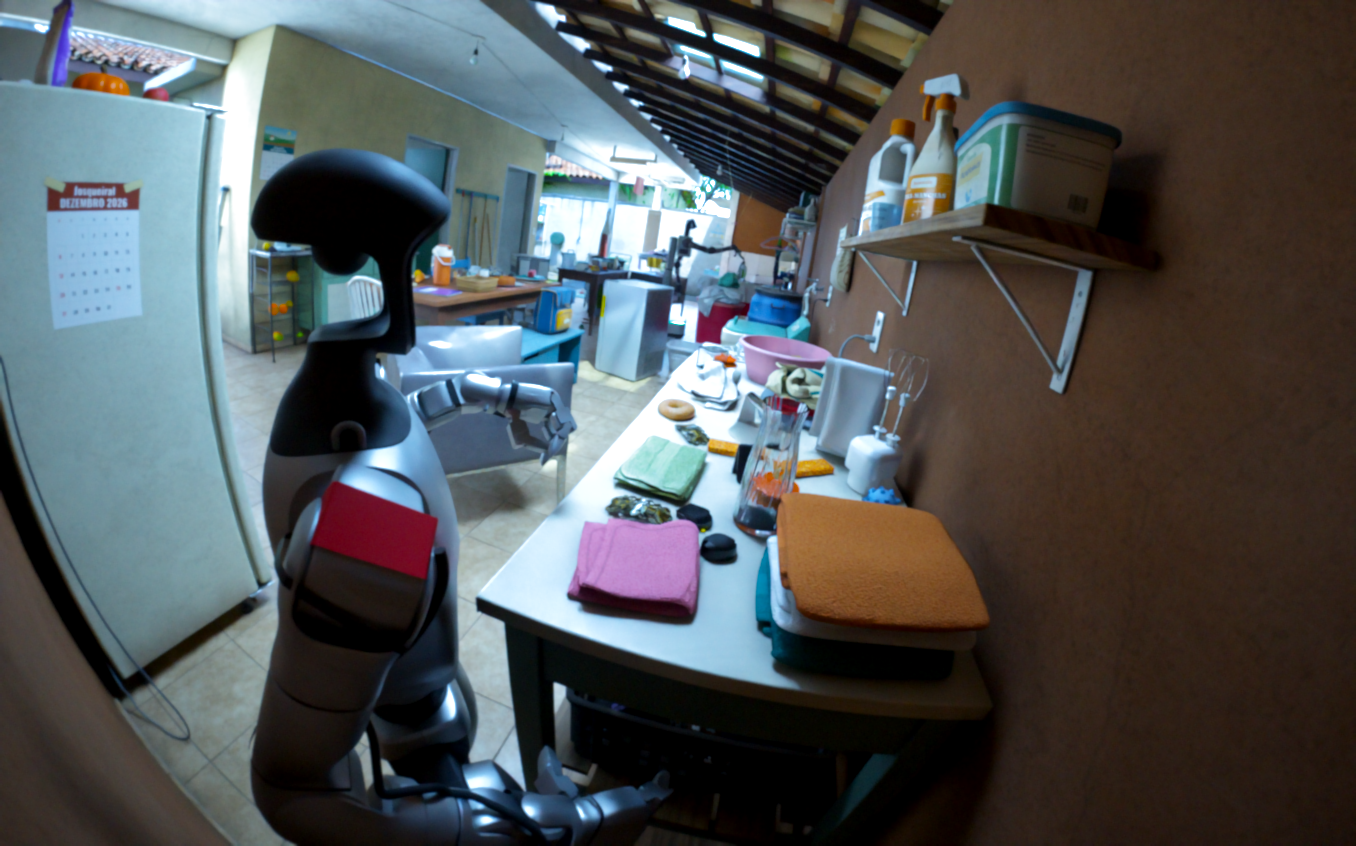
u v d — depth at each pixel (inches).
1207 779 3.59
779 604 16.18
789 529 17.66
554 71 128.07
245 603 34.99
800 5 61.37
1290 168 5.47
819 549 16.30
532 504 74.95
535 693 17.41
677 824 18.27
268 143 99.49
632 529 21.79
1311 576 3.66
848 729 14.76
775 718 15.30
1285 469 5.18
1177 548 7.88
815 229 169.94
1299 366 5.26
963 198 16.80
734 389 45.91
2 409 11.15
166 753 15.19
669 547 20.47
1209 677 5.16
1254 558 5.34
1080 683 9.35
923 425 30.66
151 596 22.63
